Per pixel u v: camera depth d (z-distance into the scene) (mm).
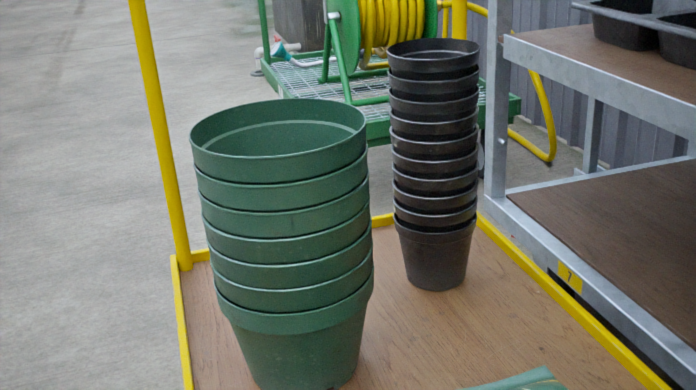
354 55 1913
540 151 2160
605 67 1066
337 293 784
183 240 1147
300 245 739
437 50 1015
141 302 1549
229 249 759
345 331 824
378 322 1002
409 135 959
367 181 794
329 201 741
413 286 1083
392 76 943
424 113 930
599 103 1503
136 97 3100
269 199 713
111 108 2966
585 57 1128
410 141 955
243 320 796
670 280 1134
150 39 1013
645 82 982
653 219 1328
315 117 876
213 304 1072
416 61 902
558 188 1481
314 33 3206
